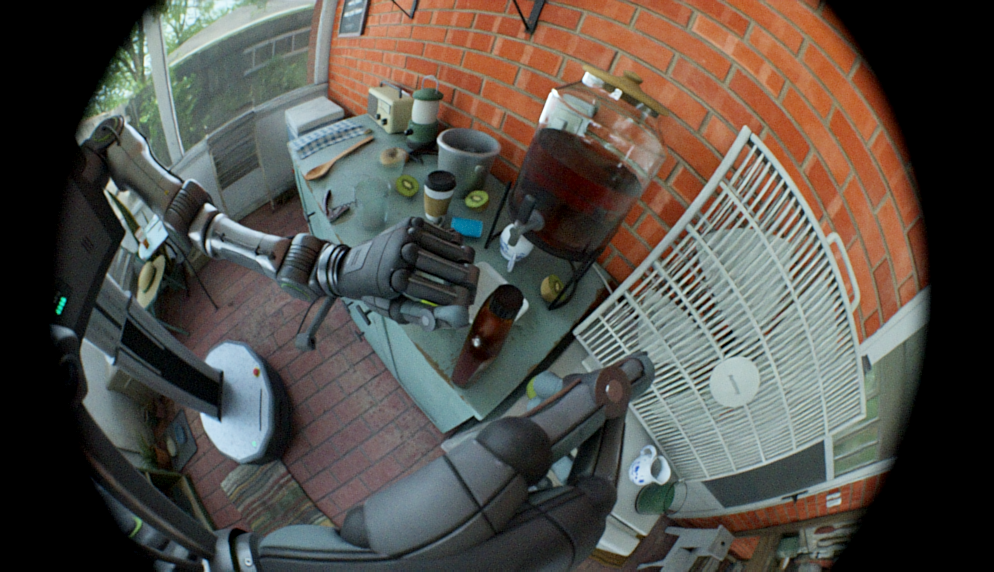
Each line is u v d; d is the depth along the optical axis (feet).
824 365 0.293
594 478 0.223
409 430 3.521
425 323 0.731
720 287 0.945
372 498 0.179
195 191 0.639
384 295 0.780
